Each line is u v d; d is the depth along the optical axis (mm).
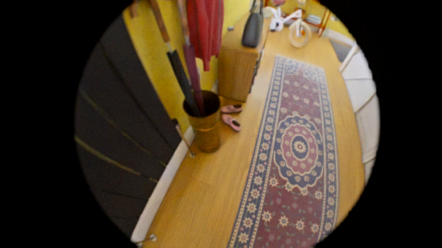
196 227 681
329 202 755
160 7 356
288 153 940
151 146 396
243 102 1199
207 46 570
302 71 1506
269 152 940
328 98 1278
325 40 2154
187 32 395
